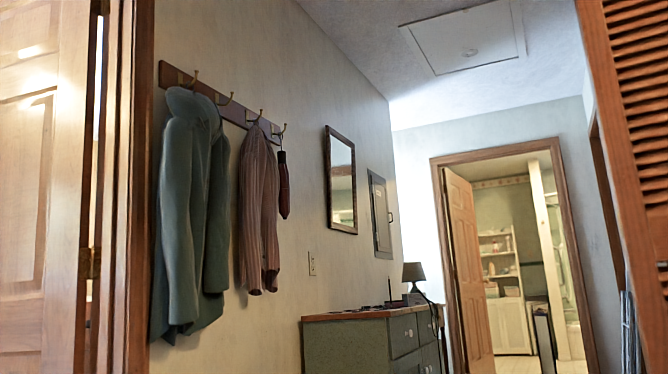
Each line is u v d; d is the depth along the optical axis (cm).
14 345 136.9
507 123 450.3
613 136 118.2
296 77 253.2
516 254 673.1
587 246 407.4
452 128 469.2
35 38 158.1
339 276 265.3
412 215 469.0
